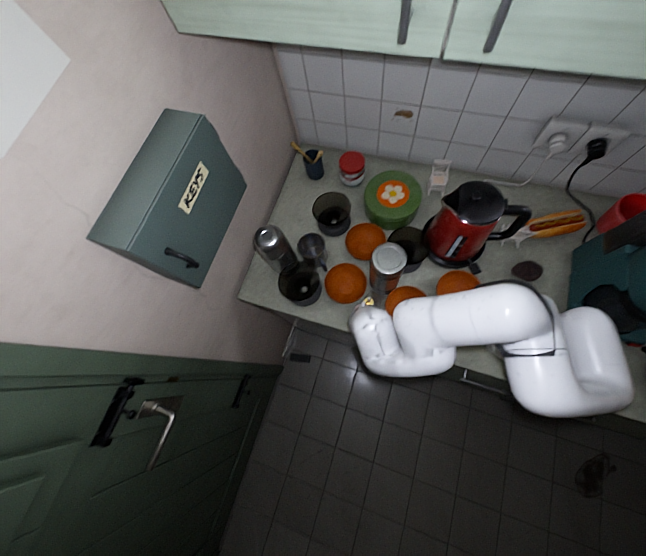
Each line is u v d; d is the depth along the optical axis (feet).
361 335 1.673
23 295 1.245
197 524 3.754
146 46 1.476
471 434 4.849
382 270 2.143
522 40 1.079
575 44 1.043
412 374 1.550
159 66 1.571
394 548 4.480
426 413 5.031
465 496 4.589
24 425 1.396
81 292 1.481
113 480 2.106
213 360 2.889
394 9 1.112
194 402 2.841
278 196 3.436
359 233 2.954
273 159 3.081
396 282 2.411
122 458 2.137
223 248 2.611
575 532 4.301
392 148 3.163
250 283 2.991
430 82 2.368
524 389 1.314
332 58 2.434
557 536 4.309
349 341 4.496
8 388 1.282
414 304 1.502
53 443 1.560
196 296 2.412
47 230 1.268
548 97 2.199
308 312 2.822
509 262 2.757
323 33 1.274
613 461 4.519
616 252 2.129
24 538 1.472
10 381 1.282
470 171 3.112
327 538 4.615
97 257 1.515
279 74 2.759
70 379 1.547
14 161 1.106
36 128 1.143
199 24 1.413
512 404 4.922
